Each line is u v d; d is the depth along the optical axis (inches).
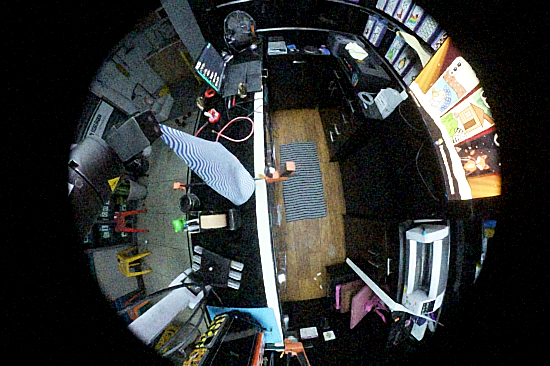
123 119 44.65
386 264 23.96
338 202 56.40
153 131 2.75
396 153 24.38
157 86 67.85
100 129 29.28
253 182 17.69
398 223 21.28
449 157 10.36
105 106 29.33
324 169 59.89
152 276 45.61
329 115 51.02
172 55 55.47
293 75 43.13
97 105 24.17
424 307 10.72
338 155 52.78
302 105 63.17
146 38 38.87
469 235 9.52
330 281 38.46
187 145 7.76
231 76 23.58
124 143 2.25
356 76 26.01
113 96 33.02
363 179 40.26
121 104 40.28
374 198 34.56
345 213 55.22
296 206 56.04
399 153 23.42
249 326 11.40
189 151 7.93
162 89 65.40
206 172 10.06
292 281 48.53
